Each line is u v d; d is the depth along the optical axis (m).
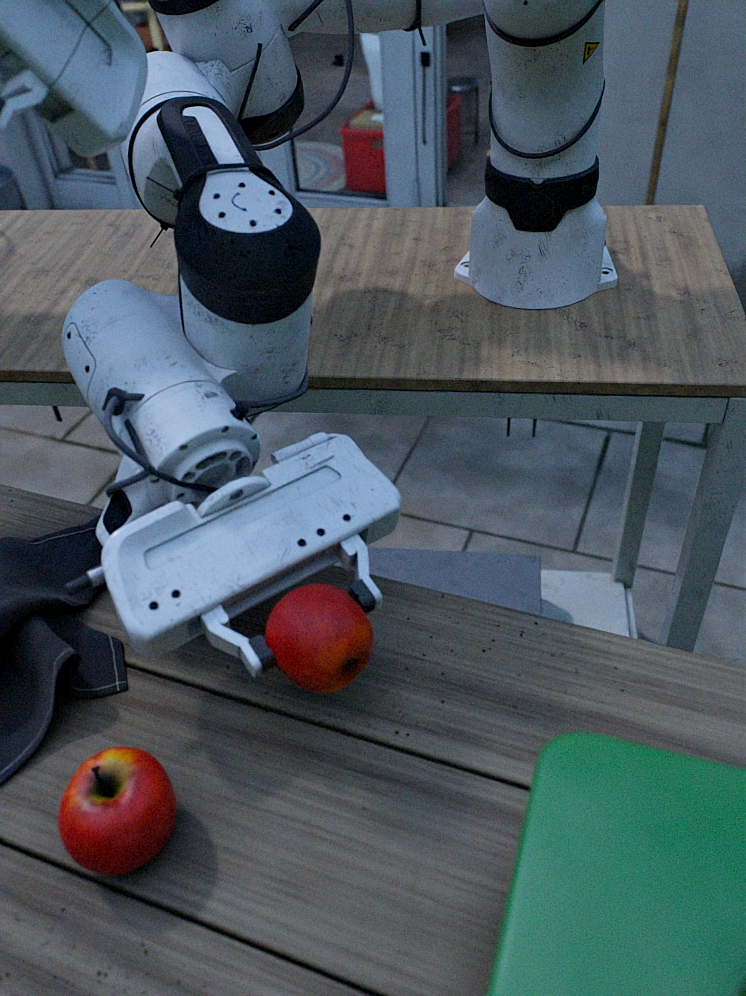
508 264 0.934
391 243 1.094
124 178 3.168
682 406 0.845
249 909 0.480
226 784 0.539
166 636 0.515
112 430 0.543
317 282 1.027
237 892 0.487
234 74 0.834
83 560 0.675
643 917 0.335
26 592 0.628
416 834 0.506
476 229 0.954
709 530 0.945
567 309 0.943
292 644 0.505
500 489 1.995
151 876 0.497
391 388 0.873
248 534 0.549
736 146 2.224
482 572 1.460
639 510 1.440
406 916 0.471
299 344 0.638
